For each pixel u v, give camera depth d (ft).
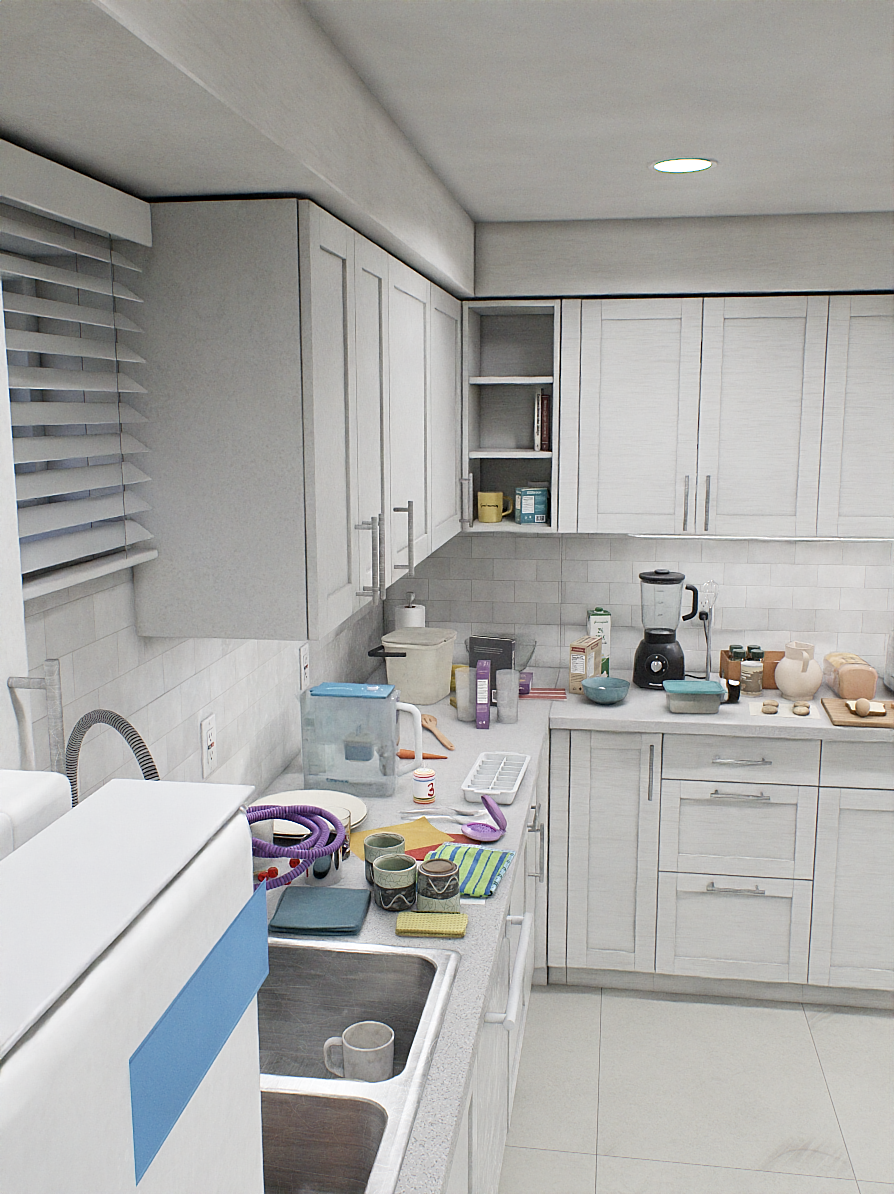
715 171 8.474
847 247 10.339
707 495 10.928
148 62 3.557
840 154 7.912
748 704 11.070
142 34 3.322
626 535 12.305
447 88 6.263
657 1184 8.540
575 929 11.122
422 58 5.725
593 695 10.994
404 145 7.305
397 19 5.151
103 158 4.918
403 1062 6.077
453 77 6.055
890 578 11.955
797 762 10.497
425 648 10.910
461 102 6.550
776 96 6.436
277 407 5.879
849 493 10.884
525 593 12.581
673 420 11.020
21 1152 0.745
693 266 10.573
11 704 2.977
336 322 6.384
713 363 10.845
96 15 3.131
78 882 0.986
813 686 11.106
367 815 8.078
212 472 5.994
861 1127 9.212
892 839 10.511
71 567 5.303
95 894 0.962
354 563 6.856
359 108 6.047
